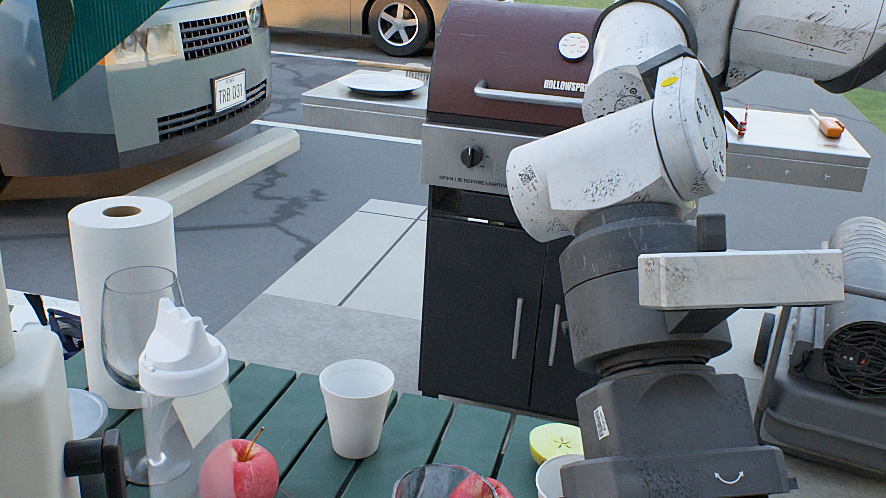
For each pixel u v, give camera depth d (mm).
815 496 2080
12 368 370
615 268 445
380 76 2234
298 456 915
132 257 906
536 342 2260
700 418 433
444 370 2179
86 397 843
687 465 420
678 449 425
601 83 560
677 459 420
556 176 492
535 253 1995
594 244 455
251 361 2537
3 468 369
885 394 1978
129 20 316
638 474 414
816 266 374
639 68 524
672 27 606
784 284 370
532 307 2048
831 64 646
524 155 512
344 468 890
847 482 2142
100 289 914
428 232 2071
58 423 391
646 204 464
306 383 1047
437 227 2040
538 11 1983
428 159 1979
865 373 1963
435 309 2122
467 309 2098
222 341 2644
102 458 404
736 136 1875
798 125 2023
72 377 1031
